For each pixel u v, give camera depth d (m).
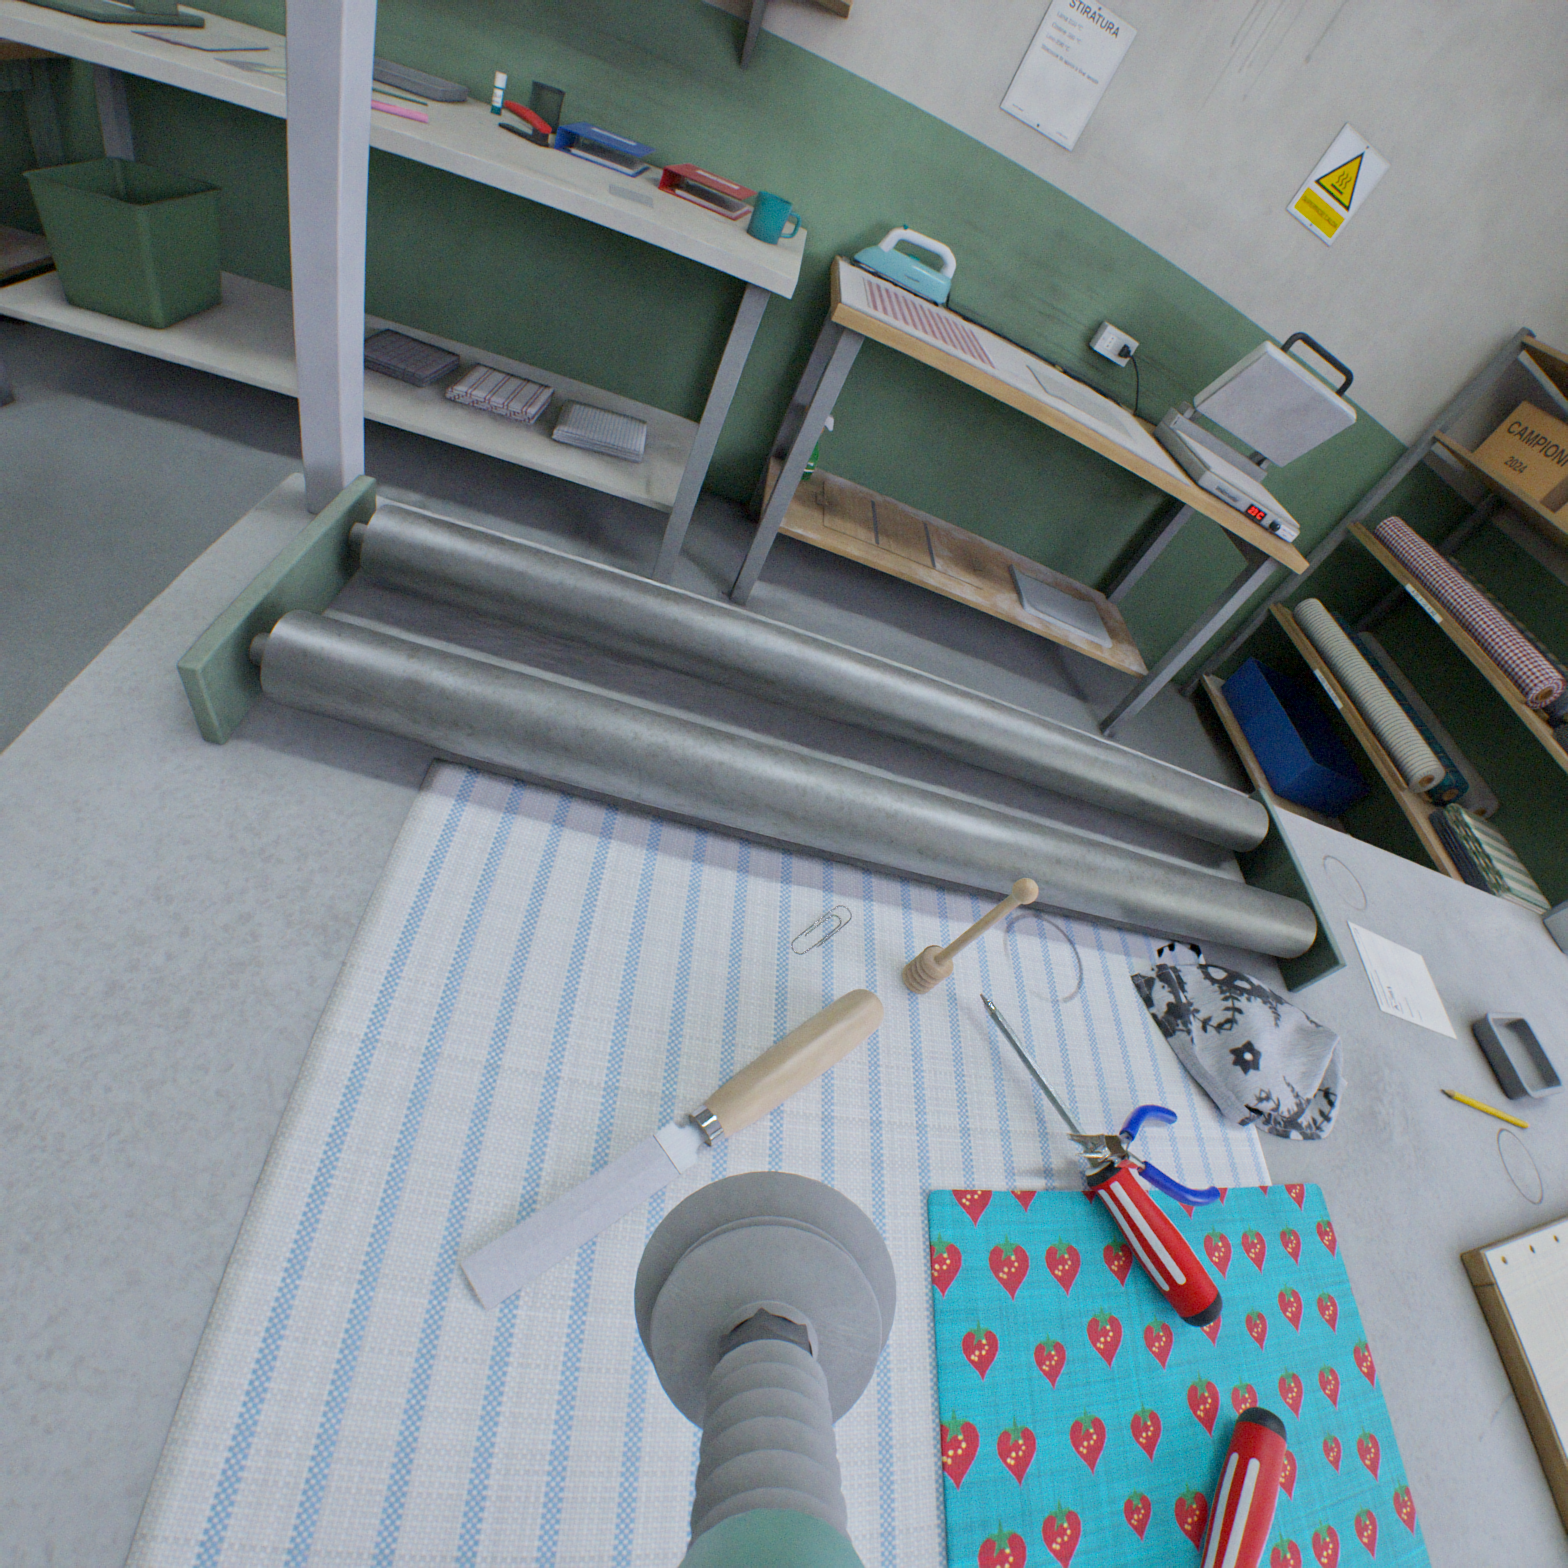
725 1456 0.061
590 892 0.349
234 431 1.602
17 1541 0.128
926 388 2.072
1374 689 2.123
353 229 0.310
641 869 0.370
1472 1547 0.286
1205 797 0.557
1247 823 0.574
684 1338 0.090
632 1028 0.315
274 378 1.427
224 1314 0.186
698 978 0.345
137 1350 0.169
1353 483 2.235
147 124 1.370
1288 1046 0.468
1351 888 0.707
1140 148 1.537
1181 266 1.756
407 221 1.641
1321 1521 0.272
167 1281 0.184
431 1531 0.174
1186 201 1.625
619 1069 0.301
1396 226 1.607
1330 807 2.487
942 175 1.615
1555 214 1.516
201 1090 0.223
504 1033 0.289
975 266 1.792
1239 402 1.723
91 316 1.297
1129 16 1.318
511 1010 0.296
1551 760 1.874
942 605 2.503
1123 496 2.336
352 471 0.415
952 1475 0.240
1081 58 1.390
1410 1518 0.286
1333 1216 0.407
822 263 1.793
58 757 0.264
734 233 1.329
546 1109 0.277
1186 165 1.557
